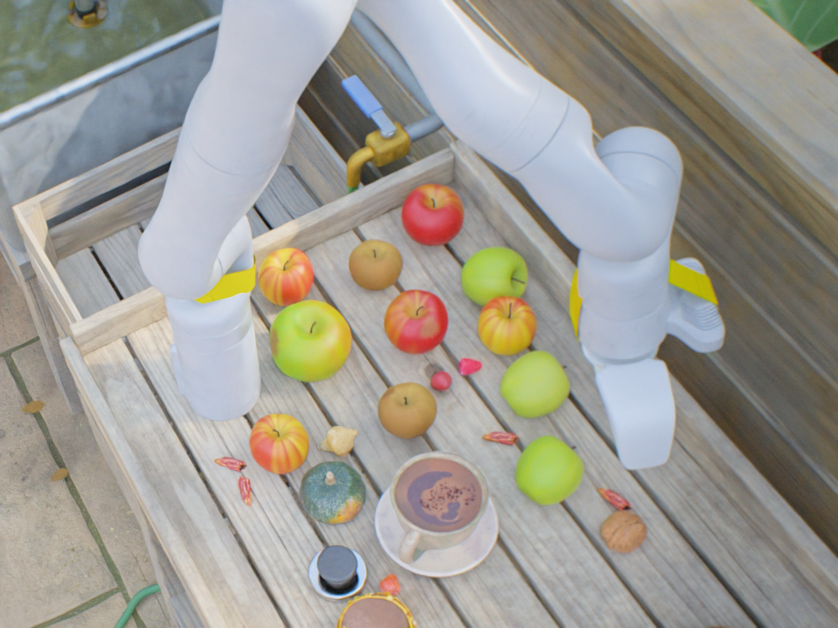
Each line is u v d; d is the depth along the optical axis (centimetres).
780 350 136.3
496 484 147.7
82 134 204.4
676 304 115.9
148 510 150.5
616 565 140.7
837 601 131.2
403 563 142.8
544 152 100.3
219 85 105.2
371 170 222.2
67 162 207.6
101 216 210.4
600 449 147.8
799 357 133.8
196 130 112.8
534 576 141.3
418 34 99.7
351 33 204.8
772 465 147.3
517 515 145.3
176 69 202.3
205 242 126.2
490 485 147.8
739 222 133.0
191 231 125.4
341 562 142.4
